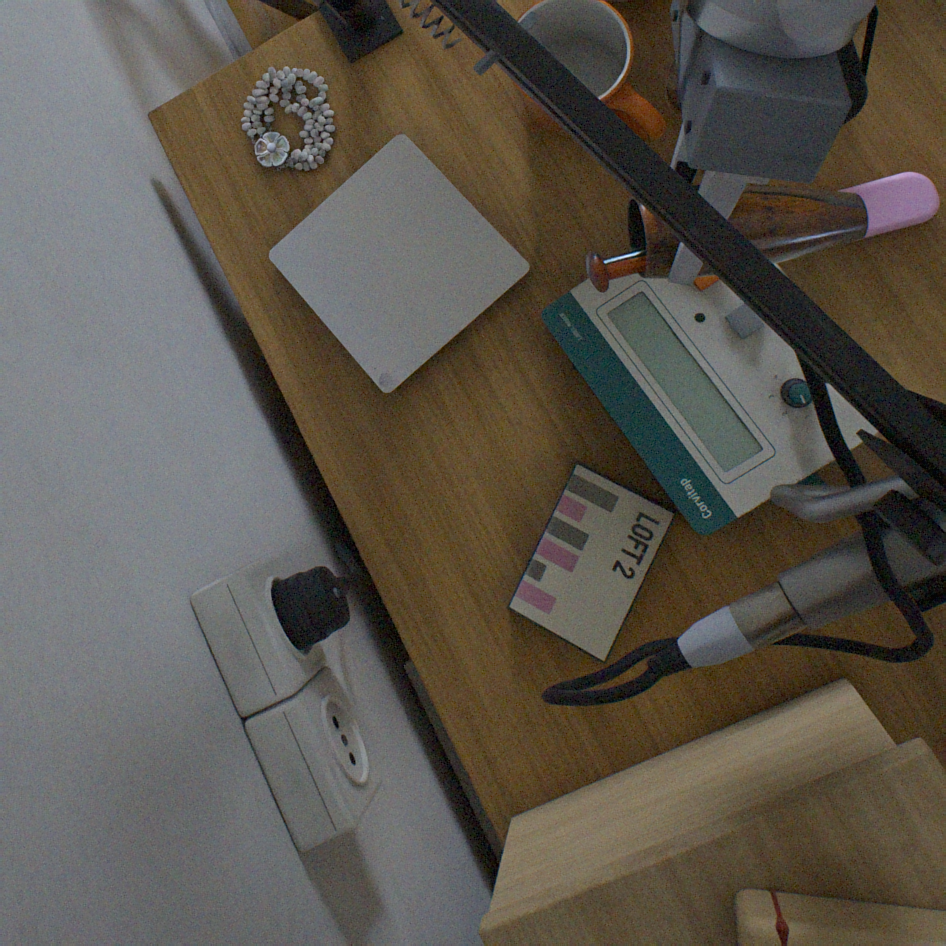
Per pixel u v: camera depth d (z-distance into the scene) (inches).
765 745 24.76
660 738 27.53
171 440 25.68
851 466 15.30
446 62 32.27
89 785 16.24
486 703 28.91
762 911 19.84
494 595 29.32
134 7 46.34
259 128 33.51
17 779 14.92
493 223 31.03
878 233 27.39
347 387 31.50
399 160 31.54
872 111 28.53
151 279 30.33
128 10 45.06
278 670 21.32
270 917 18.71
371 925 21.82
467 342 30.68
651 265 21.61
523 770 28.37
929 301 27.38
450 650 29.42
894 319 27.55
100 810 16.16
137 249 30.60
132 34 43.48
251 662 21.51
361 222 31.56
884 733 22.39
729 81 16.93
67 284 25.09
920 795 20.35
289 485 31.54
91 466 21.51
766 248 21.29
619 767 27.70
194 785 18.77
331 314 31.36
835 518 15.15
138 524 21.99
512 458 29.78
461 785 30.76
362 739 22.59
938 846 20.13
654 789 25.40
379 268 31.17
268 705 21.31
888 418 12.54
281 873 19.80
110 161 32.58
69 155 29.71
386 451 30.85
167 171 37.53
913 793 20.39
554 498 29.28
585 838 24.58
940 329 27.21
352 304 31.23
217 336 32.87
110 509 21.28
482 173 31.38
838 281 28.09
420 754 29.47
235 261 33.21
